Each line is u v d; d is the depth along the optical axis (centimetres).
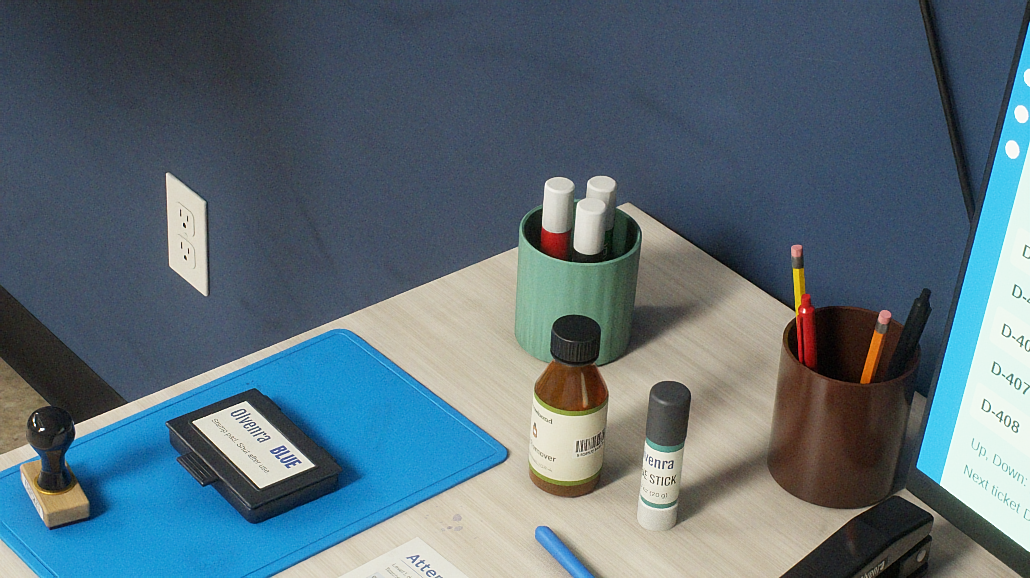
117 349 262.9
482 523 145.0
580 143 183.0
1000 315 125.4
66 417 140.3
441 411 153.8
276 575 139.9
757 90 164.8
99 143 249.5
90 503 144.1
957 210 153.3
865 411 143.4
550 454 145.6
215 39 222.6
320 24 207.1
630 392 157.1
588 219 153.5
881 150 157.0
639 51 173.6
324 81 209.7
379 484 147.2
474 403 155.1
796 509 147.7
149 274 250.3
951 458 130.9
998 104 147.4
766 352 161.7
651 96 174.2
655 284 168.0
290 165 219.3
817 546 136.8
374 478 147.6
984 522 129.8
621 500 147.6
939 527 147.0
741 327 164.1
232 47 220.6
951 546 145.5
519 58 185.6
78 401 275.4
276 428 148.4
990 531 129.8
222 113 226.3
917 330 144.1
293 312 228.1
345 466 148.5
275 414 149.7
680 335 162.9
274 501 143.3
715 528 145.8
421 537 143.6
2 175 272.3
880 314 138.9
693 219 175.1
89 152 252.1
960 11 147.4
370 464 148.8
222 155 229.0
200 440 147.0
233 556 140.8
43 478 142.1
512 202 192.9
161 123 236.9
